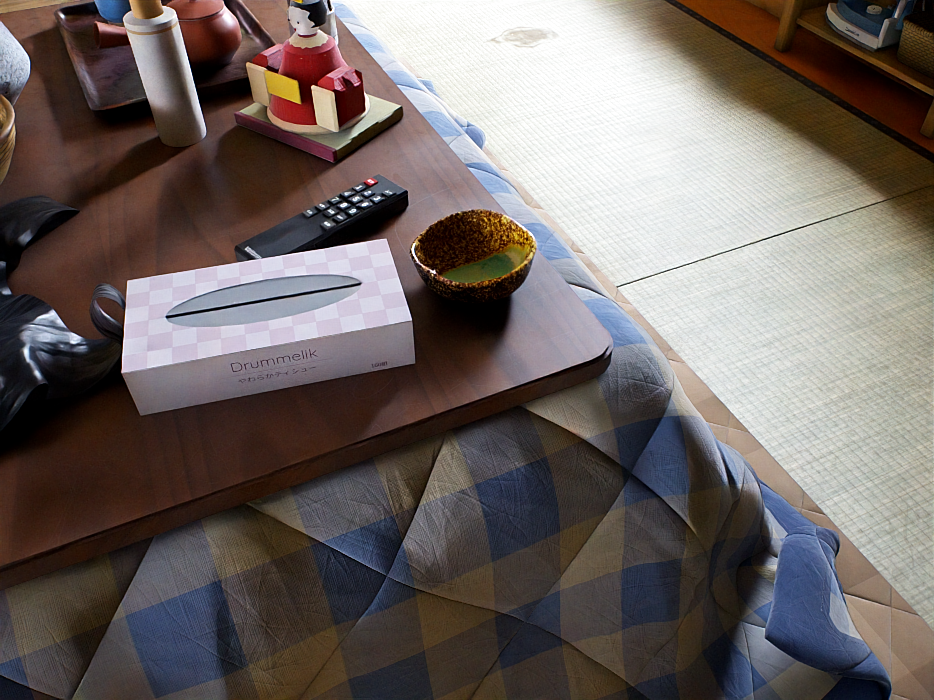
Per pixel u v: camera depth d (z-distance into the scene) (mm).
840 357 1282
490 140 1777
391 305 667
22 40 1173
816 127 1800
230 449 624
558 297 748
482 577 688
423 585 659
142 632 587
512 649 751
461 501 659
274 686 640
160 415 650
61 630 571
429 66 2042
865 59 1866
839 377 1251
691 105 1879
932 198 1595
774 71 1998
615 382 723
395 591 649
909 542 1040
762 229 1529
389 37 2170
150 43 862
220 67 1085
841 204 1585
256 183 893
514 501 675
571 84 1962
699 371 1264
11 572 557
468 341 707
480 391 664
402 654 692
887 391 1228
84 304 749
